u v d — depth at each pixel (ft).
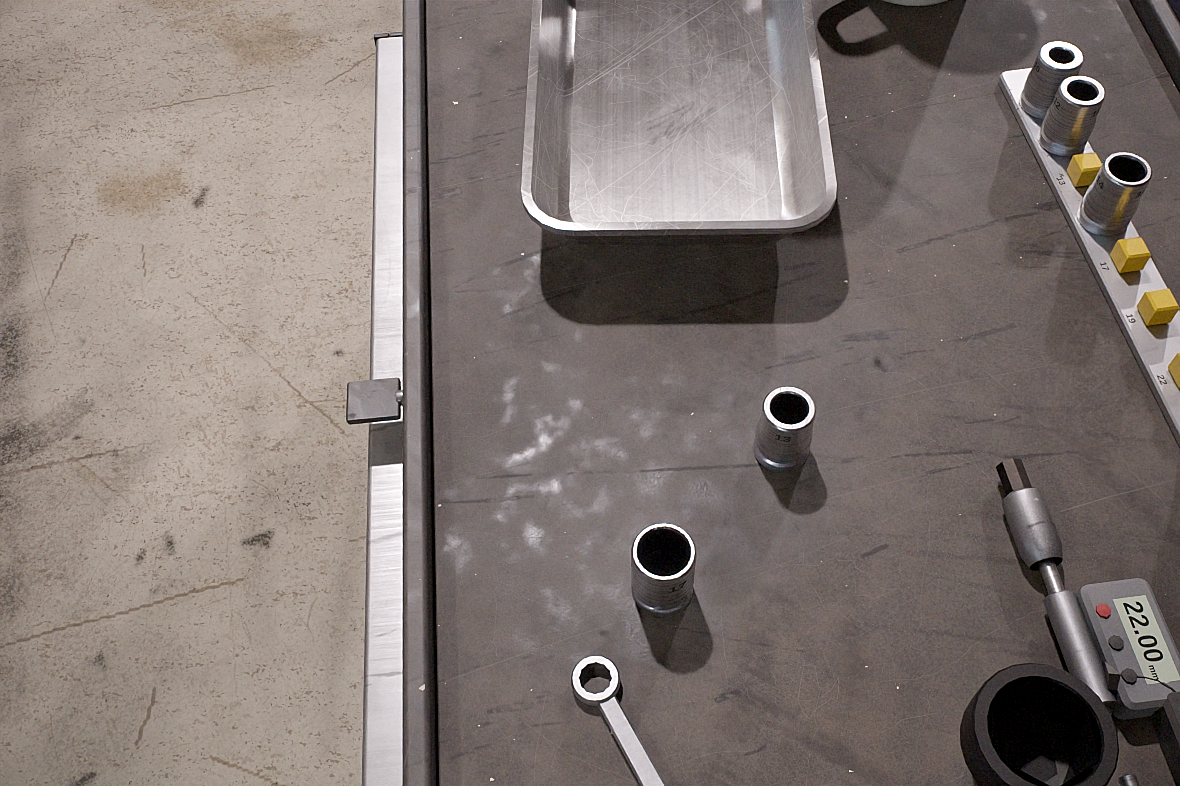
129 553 5.223
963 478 1.606
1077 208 1.846
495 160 1.976
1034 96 1.932
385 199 2.116
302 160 6.561
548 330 1.772
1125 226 1.800
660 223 1.709
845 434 1.652
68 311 6.010
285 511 5.315
